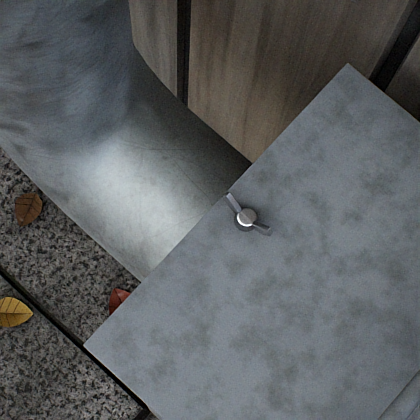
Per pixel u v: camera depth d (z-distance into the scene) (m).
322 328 0.388
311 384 0.383
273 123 0.618
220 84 0.633
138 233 0.443
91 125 0.424
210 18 0.556
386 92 0.467
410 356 0.386
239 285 0.391
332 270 0.394
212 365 0.384
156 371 0.382
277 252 0.395
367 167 0.404
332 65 0.487
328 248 0.396
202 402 0.380
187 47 0.641
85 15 0.328
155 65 0.704
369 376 0.384
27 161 0.445
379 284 0.393
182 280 0.391
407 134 0.408
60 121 0.403
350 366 0.385
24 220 1.258
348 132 0.408
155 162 0.439
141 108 0.444
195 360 0.384
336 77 0.414
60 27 0.323
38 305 1.240
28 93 0.366
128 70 0.420
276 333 0.387
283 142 0.406
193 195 0.436
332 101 0.411
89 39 0.346
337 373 0.384
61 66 0.350
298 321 0.389
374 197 0.401
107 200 0.445
